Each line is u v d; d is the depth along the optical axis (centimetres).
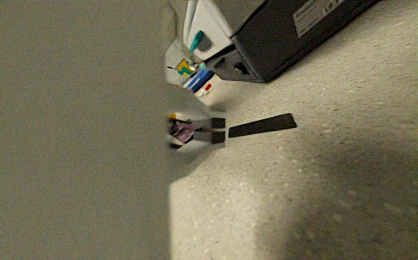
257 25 10.8
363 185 5.5
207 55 20.9
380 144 5.9
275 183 8.0
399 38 8.2
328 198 6.0
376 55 8.5
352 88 8.3
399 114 6.0
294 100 11.2
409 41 7.6
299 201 6.6
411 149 5.2
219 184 11.3
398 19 9.0
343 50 10.8
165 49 116.2
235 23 10.4
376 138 6.1
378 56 8.4
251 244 7.0
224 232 8.4
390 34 8.7
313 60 12.6
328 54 11.7
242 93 19.4
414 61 6.9
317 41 12.8
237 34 11.1
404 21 8.6
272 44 12.2
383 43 8.7
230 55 14.9
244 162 10.8
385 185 5.1
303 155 7.9
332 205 5.7
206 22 11.9
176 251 10.1
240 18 10.2
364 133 6.5
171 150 5.2
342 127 7.3
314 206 6.1
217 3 9.2
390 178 5.1
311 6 10.4
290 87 12.6
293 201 6.8
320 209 5.9
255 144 11.2
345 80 9.0
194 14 12.6
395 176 5.0
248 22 10.6
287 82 13.4
